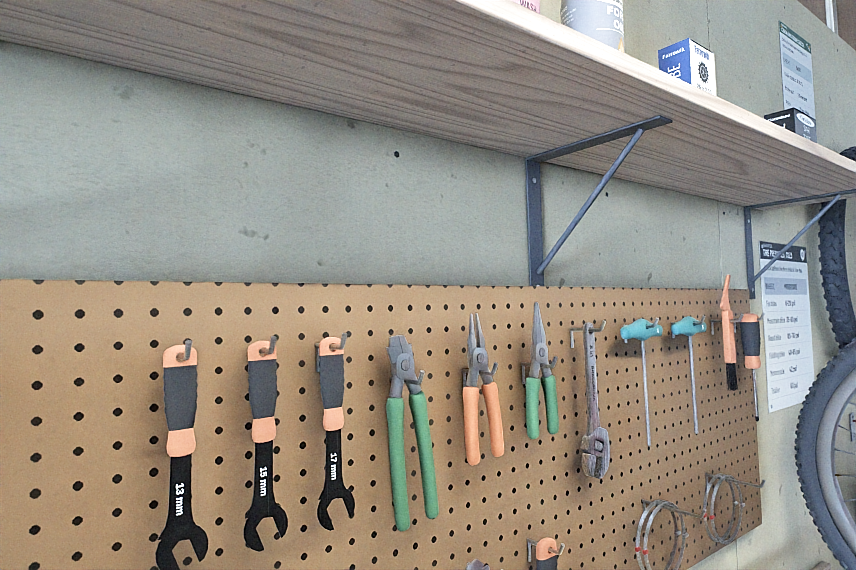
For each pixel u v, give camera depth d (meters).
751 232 1.187
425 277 0.641
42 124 0.423
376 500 0.554
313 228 0.557
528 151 0.728
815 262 1.425
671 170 0.849
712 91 0.766
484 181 0.709
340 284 0.544
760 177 0.911
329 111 0.567
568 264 0.804
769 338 1.216
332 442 0.493
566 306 0.756
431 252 0.649
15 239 0.408
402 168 0.630
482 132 0.646
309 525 0.509
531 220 0.754
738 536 1.023
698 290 0.986
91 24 0.389
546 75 0.492
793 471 1.259
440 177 0.664
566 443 0.739
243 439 0.477
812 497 1.118
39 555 0.386
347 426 0.539
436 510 0.551
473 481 0.635
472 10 0.383
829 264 1.358
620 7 0.579
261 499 0.450
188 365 0.422
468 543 0.624
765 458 1.172
